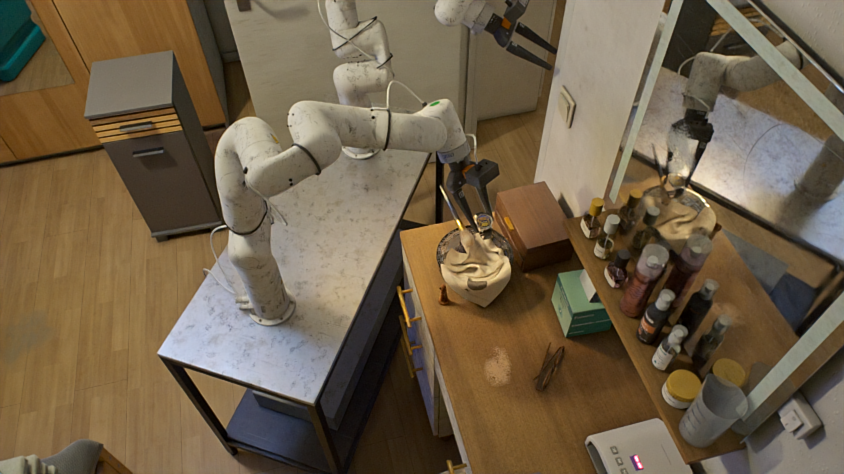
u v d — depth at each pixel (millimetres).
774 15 889
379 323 2283
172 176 2514
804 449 1017
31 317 2556
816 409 971
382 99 2671
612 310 1355
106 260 2726
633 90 1304
